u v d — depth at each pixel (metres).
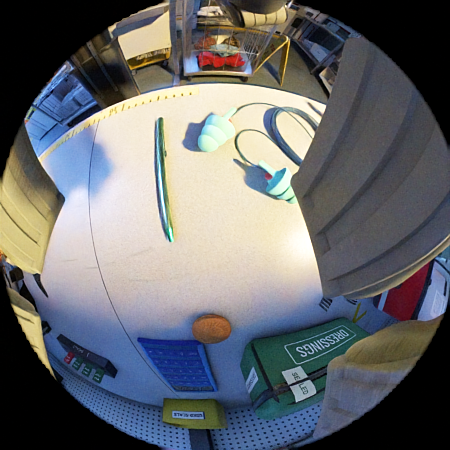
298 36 0.751
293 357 0.111
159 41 0.351
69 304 0.114
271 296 0.161
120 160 0.123
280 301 0.164
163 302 0.142
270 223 0.154
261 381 0.087
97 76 0.132
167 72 0.845
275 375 0.088
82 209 0.117
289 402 0.051
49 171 0.093
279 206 0.154
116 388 0.128
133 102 0.116
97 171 0.118
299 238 0.161
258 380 0.091
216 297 0.151
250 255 0.153
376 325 0.264
